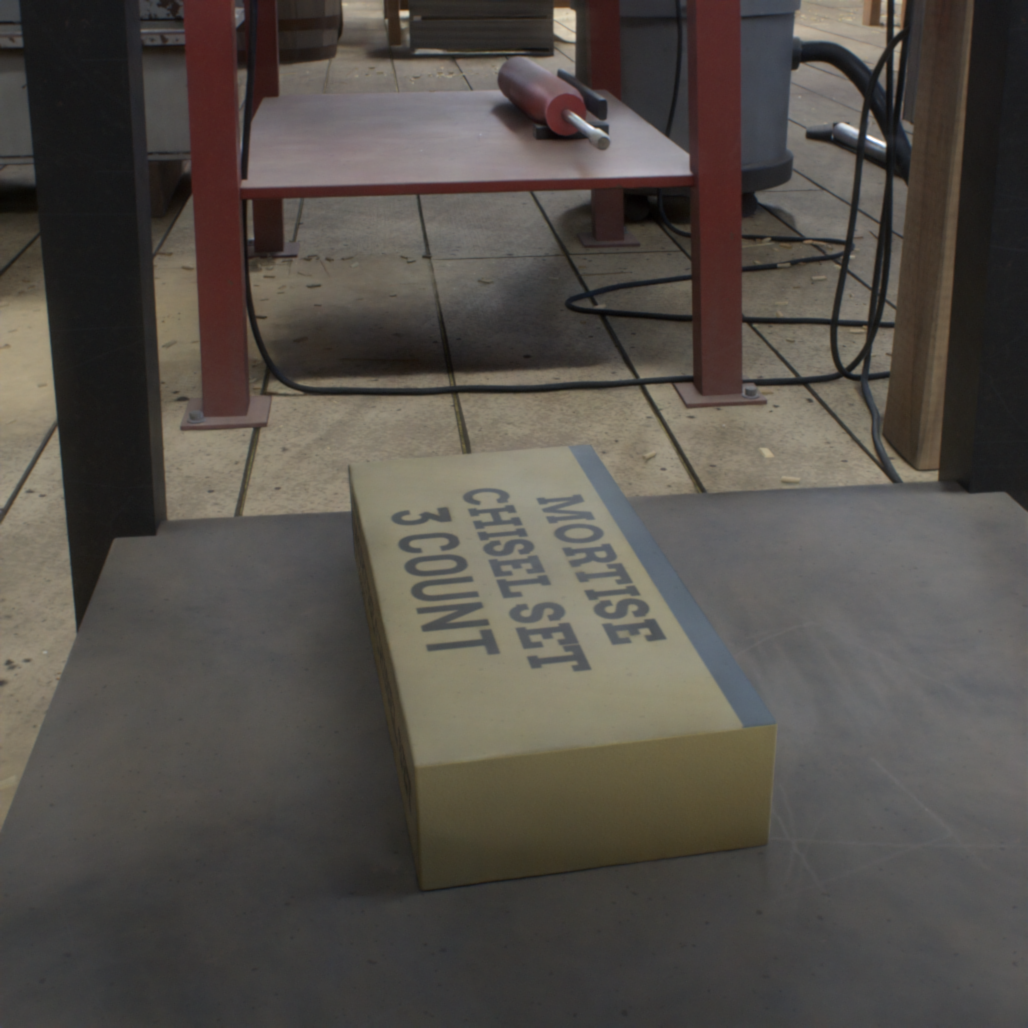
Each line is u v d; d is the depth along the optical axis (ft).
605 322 5.376
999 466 2.260
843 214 7.136
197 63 3.980
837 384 4.655
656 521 2.186
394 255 6.389
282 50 13.829
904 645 1.819
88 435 2.065
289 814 1.493
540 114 4.943
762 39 6.601
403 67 13.524
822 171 8.253
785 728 1.640
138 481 2.107
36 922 1.338
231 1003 1.238
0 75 6.851
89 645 1.836
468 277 6.004
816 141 9.263
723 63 4.138
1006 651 1.802
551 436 4.222
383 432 4.268
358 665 1.783
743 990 1.248
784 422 4.312
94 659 1.802
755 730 1.377
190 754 1.600
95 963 1.286
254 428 4.314
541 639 1.536
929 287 3.783
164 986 1.258
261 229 6.336
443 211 7.274
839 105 10.830
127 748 1.612
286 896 1.370
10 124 6.945
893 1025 1.207
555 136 4.945
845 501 2.253
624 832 1.394
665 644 1.524
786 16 6.698
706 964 1.278
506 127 5.222
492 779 1.338
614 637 1.539
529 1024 1.212
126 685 1.742
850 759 1.580
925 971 1.268
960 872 1.396
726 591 1.964
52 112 1.852
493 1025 1.211
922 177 3.794
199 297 4.212
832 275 5.991
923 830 1.459
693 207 4.364
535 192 7.713
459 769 1.327
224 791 1.533
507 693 1.433
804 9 20.023
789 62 6.864
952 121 3.577
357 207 7.393
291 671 1.770
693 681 1.452
